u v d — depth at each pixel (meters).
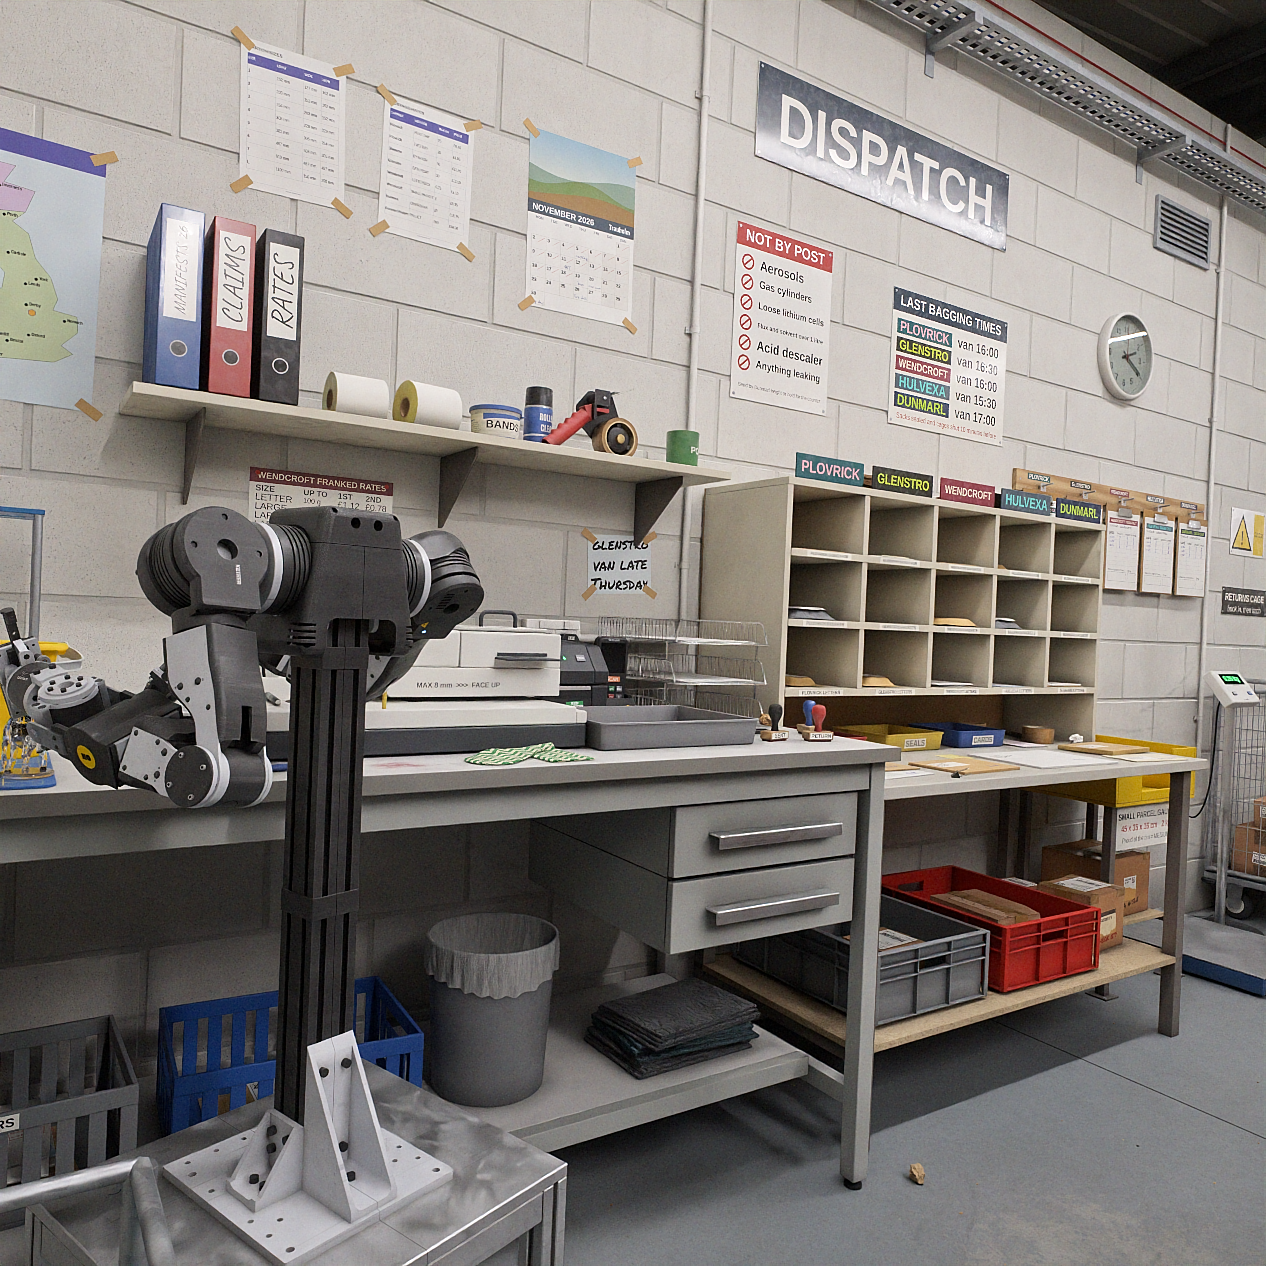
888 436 2.971
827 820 1.883
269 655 1.343
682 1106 1.869
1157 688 3.849
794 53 2.722
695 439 2.348
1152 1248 1.798
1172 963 2.747
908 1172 2.016
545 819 2.093
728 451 2.632
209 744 0.906
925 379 3.048
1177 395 3.863
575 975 2.424
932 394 3.068
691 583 2.578
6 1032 1.764
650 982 2.426
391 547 1.098
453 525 2.205
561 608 2.370
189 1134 1.192
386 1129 1.222
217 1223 1.023
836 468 2.385
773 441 2.718
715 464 2.609
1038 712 3.176
